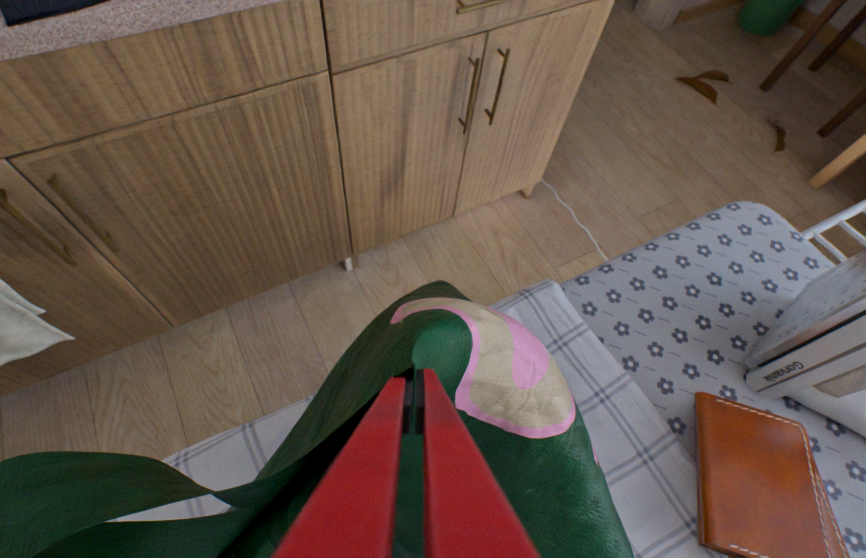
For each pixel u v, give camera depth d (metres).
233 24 0.701
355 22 0.790
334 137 0.977
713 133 1.876
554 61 1.111
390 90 0.944
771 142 1.868
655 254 0.491
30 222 0.769
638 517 0.366
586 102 1.926
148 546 0.221
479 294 1.461
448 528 0.056
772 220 0.522
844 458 0.400
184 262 1.059
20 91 0.643
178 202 0.916
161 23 0.635
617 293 0.465
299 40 0.770
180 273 1.082
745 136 1.877
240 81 0.779
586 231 1.603
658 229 1.625
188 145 0.826
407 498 0.270
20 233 0.810
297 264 1.278
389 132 1.039
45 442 1.187
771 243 0.506
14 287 0.895
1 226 0.784
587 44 1.121
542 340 0.434
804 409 0.418
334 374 0.326
